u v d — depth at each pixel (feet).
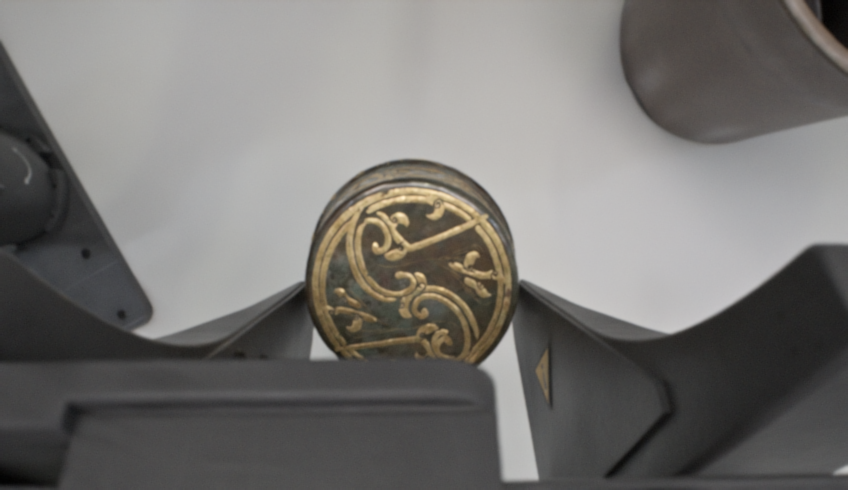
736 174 1.038
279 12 0.968
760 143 1.025
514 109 1.010
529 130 1.019
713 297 1.096
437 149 1.026
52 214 0.997
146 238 1.063
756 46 0.617
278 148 1.025
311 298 0.433
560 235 1.066
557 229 1.063
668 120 0.968
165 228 1.059
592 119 1.014
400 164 0.454
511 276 0.427
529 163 1.033
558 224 1.060
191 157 1.027
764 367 0.168
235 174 1.035
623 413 0.272
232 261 1.075
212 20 0.971
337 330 0.445
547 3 0.967
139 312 1.064
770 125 0.817
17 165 0.892
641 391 0.250
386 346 0.452
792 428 0.177
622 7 0.968
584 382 0.327
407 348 0.453
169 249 1.068
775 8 0.549
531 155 1.030
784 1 0.516
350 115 1.011
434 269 0.424
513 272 0.425
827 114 0.712
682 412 0.220
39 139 0.978
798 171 1.037
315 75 0.994
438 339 0.450
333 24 0.974
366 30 0.976
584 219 1.058
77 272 1.045
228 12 0.968
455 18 0.972
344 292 0.431
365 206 0.402
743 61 0.674
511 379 1.135
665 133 1.020
